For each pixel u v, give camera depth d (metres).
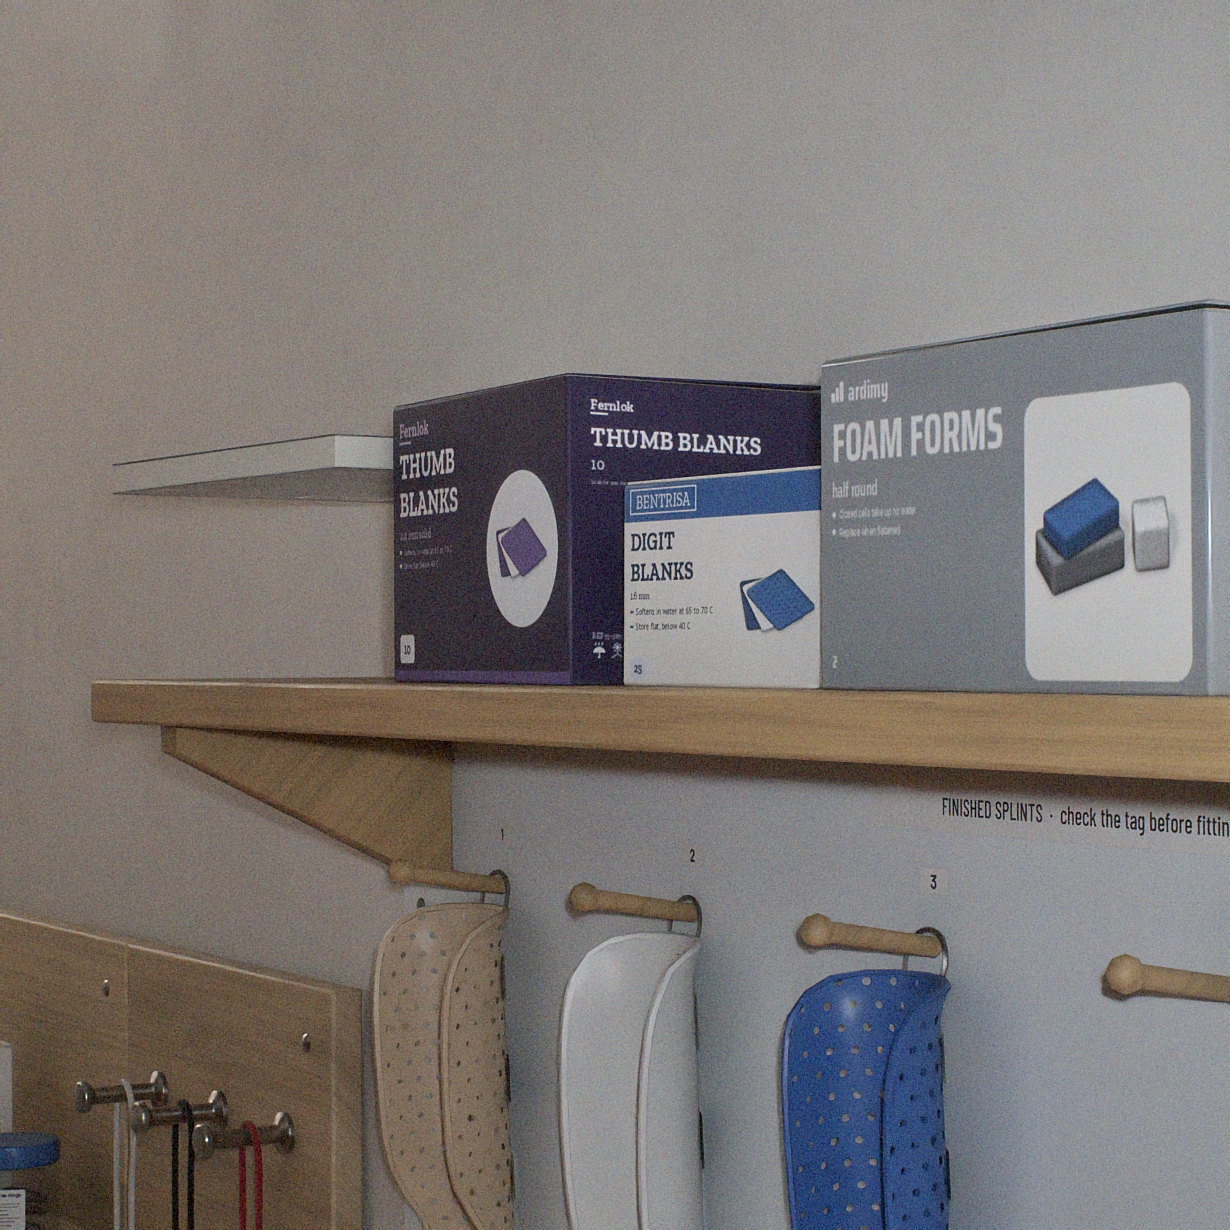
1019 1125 0.957
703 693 0.850
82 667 1.766
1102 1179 0.920
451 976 1.210
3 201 1.897
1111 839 0.917
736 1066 1.104
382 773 1.286
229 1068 1.516
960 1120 0.984
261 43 1.537
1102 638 0.728
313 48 1.480
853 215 1.069
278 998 1.462
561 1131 1.220
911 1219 0.953
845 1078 1.006
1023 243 0.983
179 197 1.635
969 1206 0.980
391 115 1.402
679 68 1.175
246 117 1.554
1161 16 0.924
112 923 1.720
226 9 1.578
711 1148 1.119
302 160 1.491
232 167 1.570
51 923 1.766
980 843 0.975
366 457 1.107
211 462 1.188
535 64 1.278
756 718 0.825
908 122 1.040
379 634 1.411
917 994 0.993
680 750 0.861
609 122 1.223
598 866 1.195
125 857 1.702
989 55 1.000
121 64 1.714
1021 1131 0.956
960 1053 0.984
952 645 0.783
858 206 1.066
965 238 1.011
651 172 1.193
